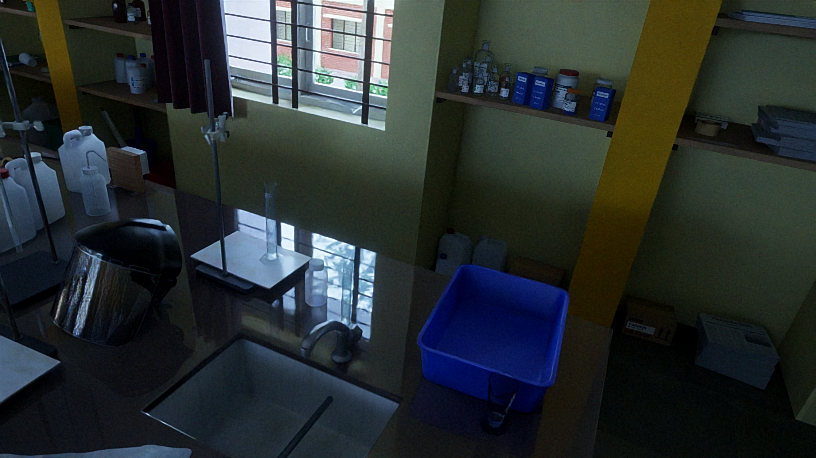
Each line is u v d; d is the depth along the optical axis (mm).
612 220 2470
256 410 1372
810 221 2609
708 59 2523
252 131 3187
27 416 1035
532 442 1092
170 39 2985
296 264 1565
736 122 2576
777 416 2483
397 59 2609
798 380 2561
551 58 2820
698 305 3009
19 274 1408
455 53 2725
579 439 1110
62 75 3718
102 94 3638
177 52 3039
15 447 972
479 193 3315
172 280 1274
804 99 2427
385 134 2805
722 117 2529
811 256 2668
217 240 1704
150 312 1351
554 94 2509
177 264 1298
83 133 1881
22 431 1004
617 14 2609
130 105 4156
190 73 3018
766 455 2267
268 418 1353
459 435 1090
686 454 2232
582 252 2596
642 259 3041
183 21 2886
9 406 1052
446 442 1072
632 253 2492
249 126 3181
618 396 2505
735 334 2727
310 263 1392
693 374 2697
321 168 3076
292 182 3212
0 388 1054
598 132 2867
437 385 1213
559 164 3027
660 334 2876
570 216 3122
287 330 1338
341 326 1186
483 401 1182
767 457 2257
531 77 2447
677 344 2910
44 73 3941
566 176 3038
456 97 2568
